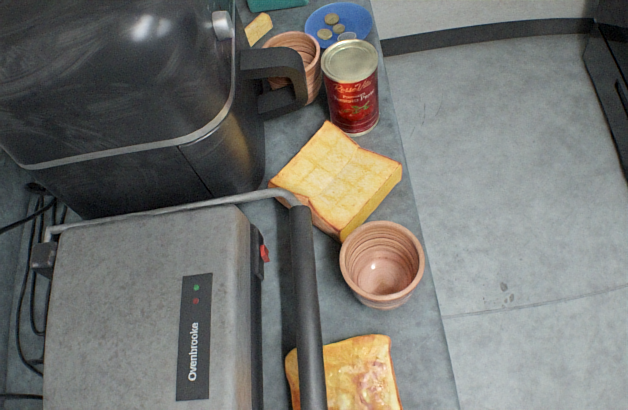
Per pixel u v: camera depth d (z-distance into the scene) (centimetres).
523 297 136.3
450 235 149.4
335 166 57.7
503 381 125.6
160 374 40.7
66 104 38.8
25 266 61.0
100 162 46.9
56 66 35.7
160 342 42.2
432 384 46.8
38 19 37.3
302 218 46.9
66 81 36.7
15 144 42.6
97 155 45.7
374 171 55.7
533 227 146.7
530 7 173.7
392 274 52.3
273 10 79.7
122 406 39.6
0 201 59.1
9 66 35.6
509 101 172.6
